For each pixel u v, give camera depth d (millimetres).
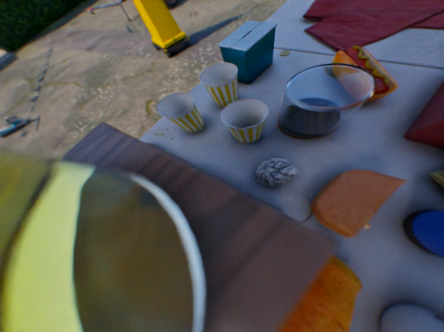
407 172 224
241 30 292
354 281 157
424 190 212
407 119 252
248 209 80
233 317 65
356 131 262
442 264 182
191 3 2101
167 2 2088
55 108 1841
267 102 324
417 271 184
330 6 363
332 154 256
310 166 257
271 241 72
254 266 70
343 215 175
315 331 146
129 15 2393
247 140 275
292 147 276
